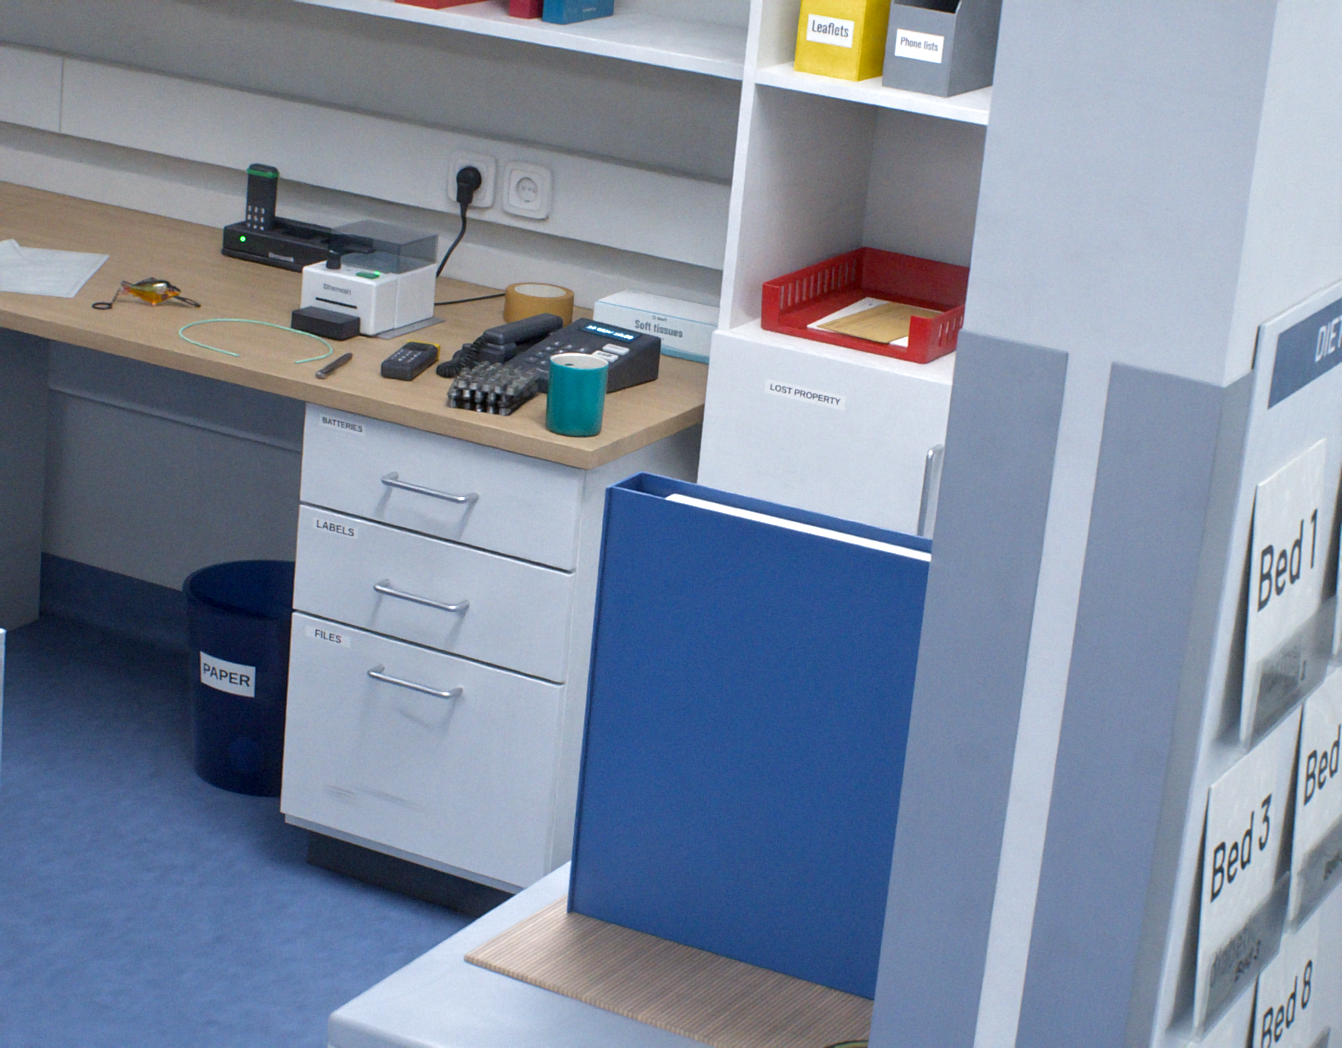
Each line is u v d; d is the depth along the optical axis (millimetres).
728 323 4358
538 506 4269
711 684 2156
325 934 4449
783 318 4434
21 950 4303
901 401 4241
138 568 5495
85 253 4977
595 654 2190
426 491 4301
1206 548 1372
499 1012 2095
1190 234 1337
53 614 5573
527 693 4343
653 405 4442
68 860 4598
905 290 4635
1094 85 1342
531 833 4390
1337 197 1449
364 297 4631
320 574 4461
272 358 4487
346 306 4648
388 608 4419
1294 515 1470
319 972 4332
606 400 4443
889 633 2088
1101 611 1392
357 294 4635
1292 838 1632
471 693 4386
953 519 1415
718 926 2196
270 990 4265
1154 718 1391
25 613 5507
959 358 1397
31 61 5306
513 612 4325
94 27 5290
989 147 1370
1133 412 1364
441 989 2119
